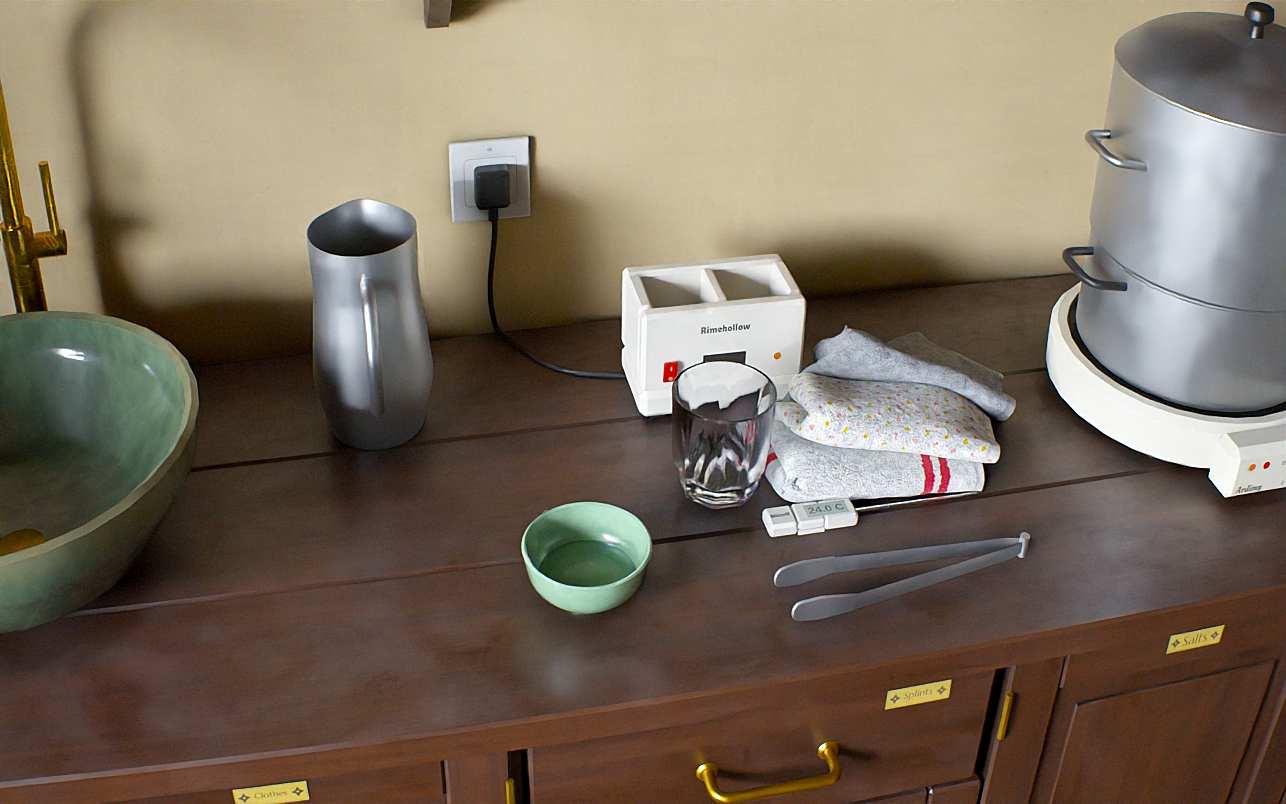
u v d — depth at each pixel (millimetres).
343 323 1320
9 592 1048
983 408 1418
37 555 1043
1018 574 1266
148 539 1162
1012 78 1583
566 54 1455
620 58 1470
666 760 1203
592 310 1613
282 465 1372
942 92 1573
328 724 1105
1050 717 1303
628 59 1473
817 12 1492
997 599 1239
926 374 1394
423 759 1114
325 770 1098
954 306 1639
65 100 1355
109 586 1161
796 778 1253
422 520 1311
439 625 1200
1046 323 1615
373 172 1472
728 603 1231
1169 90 1253
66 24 1317
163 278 1475
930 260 1682
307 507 1321
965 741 1282
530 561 1190
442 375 1502
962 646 1192
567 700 1135
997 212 1669
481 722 1113
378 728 1104
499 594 1234
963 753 1290
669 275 1450
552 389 1486
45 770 1050
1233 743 1394
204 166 1425
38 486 1299
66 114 1362
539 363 1521
